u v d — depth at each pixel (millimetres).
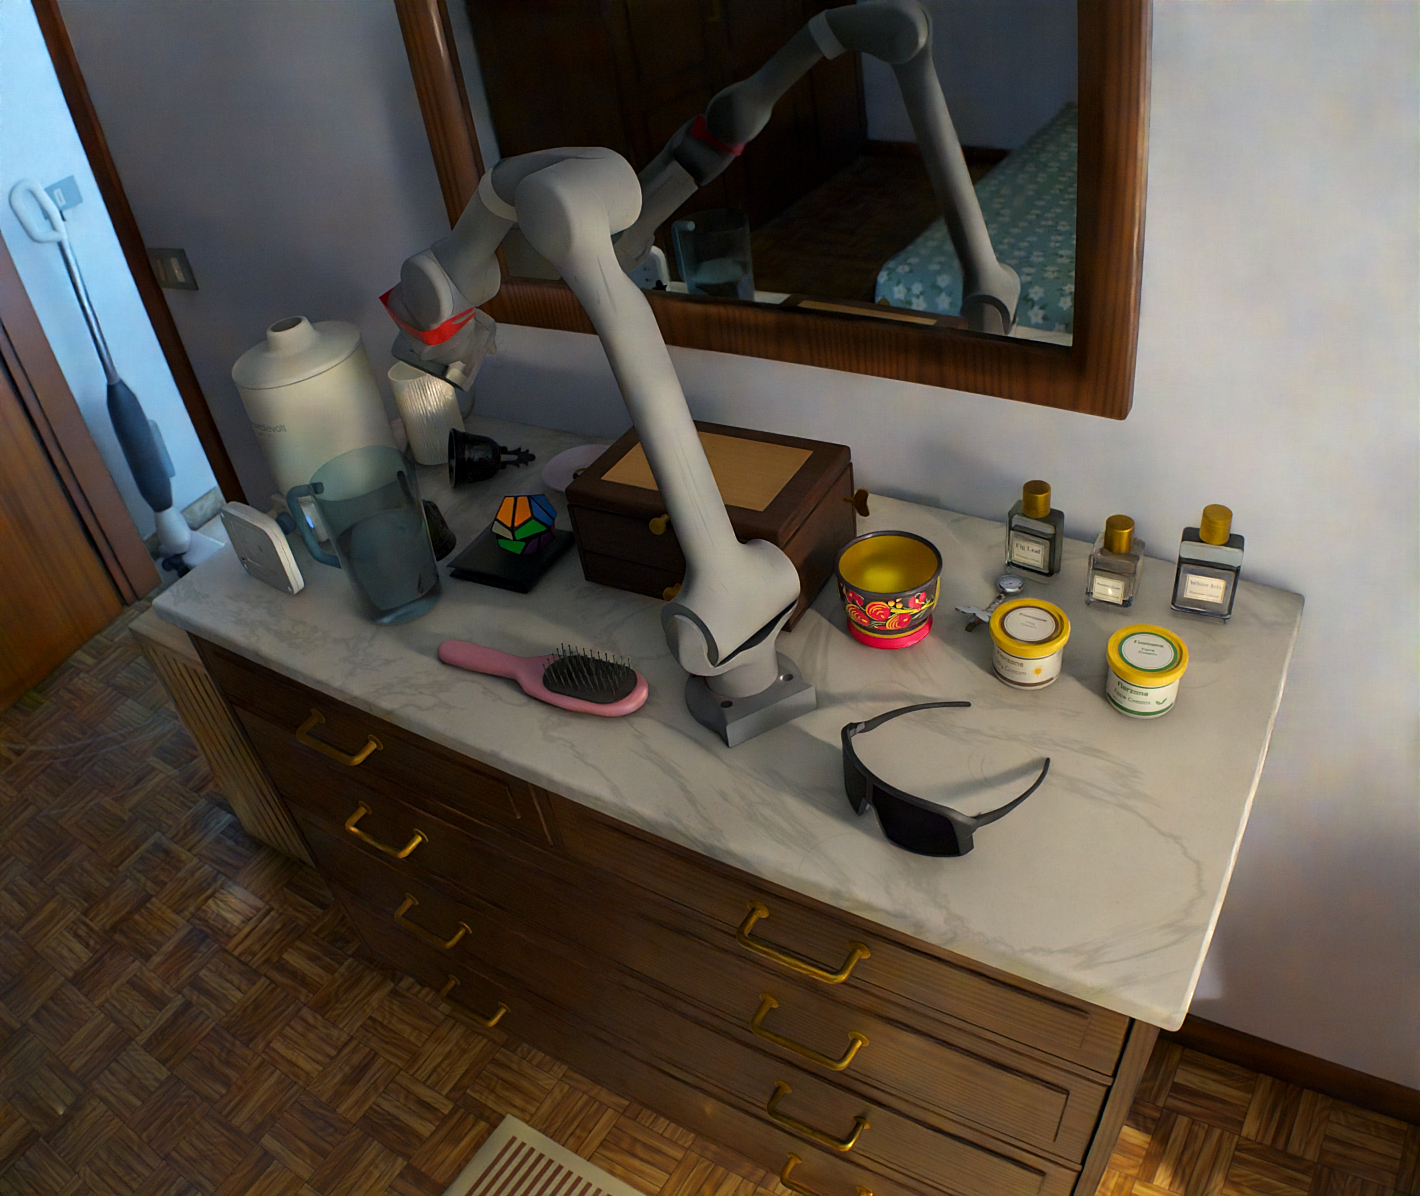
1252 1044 1429
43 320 2583
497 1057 1699
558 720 1011
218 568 1310
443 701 1055
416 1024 1767
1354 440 885
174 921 2005
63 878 2129
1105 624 997
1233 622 971
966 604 1050
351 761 1147
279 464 1245
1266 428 930
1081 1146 903
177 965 1920
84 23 1484
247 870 2086
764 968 1004
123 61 1490
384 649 1132
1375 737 1046
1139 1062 779
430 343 1003
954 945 781
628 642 1082
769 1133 1265
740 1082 1208
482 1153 1565
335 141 1359
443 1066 1698
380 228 1417
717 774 931
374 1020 1782
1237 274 862
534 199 757
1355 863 1154
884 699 969
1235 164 807
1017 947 754
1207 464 987
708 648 901
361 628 1167
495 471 1344
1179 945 729
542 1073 1667
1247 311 877
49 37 1530
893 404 1153
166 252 1725
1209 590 951
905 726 939
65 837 2224
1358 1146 1334
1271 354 886
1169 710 902
